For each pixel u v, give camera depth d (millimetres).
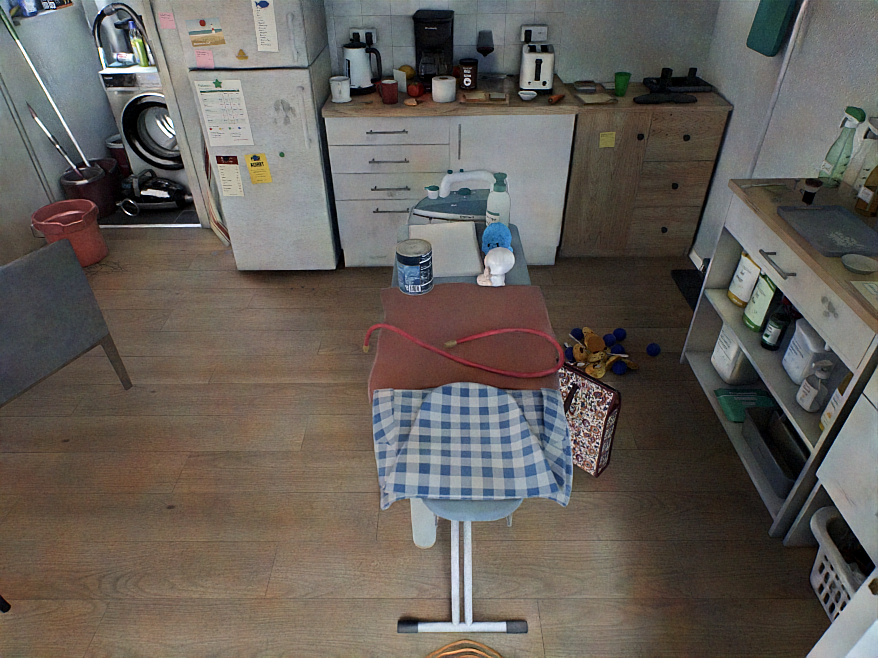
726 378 2360
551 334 1305
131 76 3673
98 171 3858
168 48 3130
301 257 3172
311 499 2033
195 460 2183
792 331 2115
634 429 2276
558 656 1599
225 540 1907
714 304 2270
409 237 1672
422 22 2829
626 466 2129
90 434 2299
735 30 2828
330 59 3156
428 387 1166
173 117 3332
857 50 2001
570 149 2850
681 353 2650
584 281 3159
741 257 2246
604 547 1865
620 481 2075
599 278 3182
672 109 2831
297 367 2611
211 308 3003
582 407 1971
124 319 2936
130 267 3356
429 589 1760
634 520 1944
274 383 2528
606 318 2879
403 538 1902
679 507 1983
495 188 1619
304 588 1769
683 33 3068
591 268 3269
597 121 2880
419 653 1612
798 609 1695
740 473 2096
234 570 1820
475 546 1875
